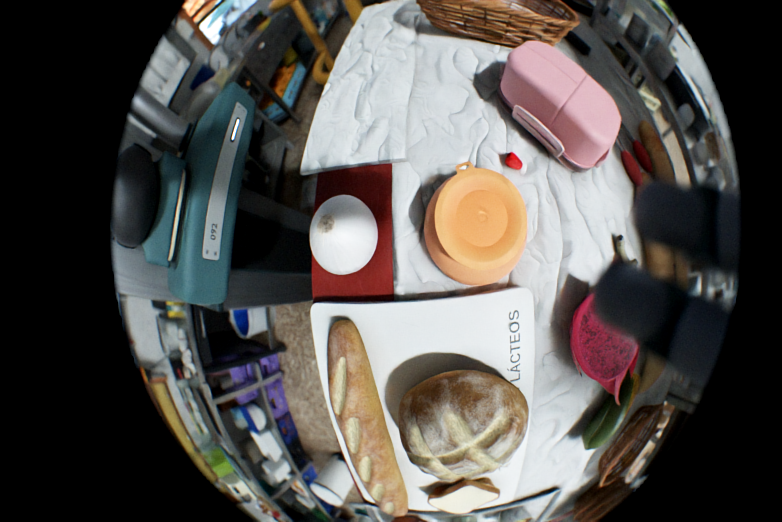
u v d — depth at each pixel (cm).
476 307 20.6
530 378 18.0
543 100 19.1
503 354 19.2
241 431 62.0
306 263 56.4
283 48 100.2
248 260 33.3
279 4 38.2
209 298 12.6
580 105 16.8
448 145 26.6
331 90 31.3
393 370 20.3
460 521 10.9
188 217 10.1
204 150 11.7
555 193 23.5
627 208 21.0
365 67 30.8
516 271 22.6
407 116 28.4
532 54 19.0
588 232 21.9
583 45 25.5
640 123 21.6
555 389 18.6
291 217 51.8
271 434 68.7
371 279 24.8
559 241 22.4
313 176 130.9
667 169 16.1
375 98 28.9
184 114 34.5
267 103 119.3
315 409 99.0
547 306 21.2
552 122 20.5
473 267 17.7
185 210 10.2
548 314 21.0
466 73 28.7
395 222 25.6
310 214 125.4
